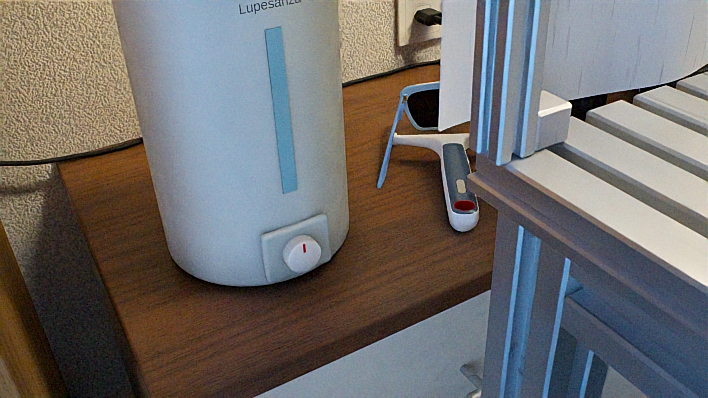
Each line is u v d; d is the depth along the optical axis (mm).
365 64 941
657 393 235
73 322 884
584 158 270
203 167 492
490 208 646
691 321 202
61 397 728
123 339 702
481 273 562
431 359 583
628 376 246
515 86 247
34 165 765
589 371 310
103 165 754
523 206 260
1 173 749
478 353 618
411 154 746
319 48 482
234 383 469
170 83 461
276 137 486
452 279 556
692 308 203
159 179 528
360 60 934
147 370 481
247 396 480
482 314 593
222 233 523
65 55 729
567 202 240
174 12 430
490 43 248
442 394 618
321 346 498
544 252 268
